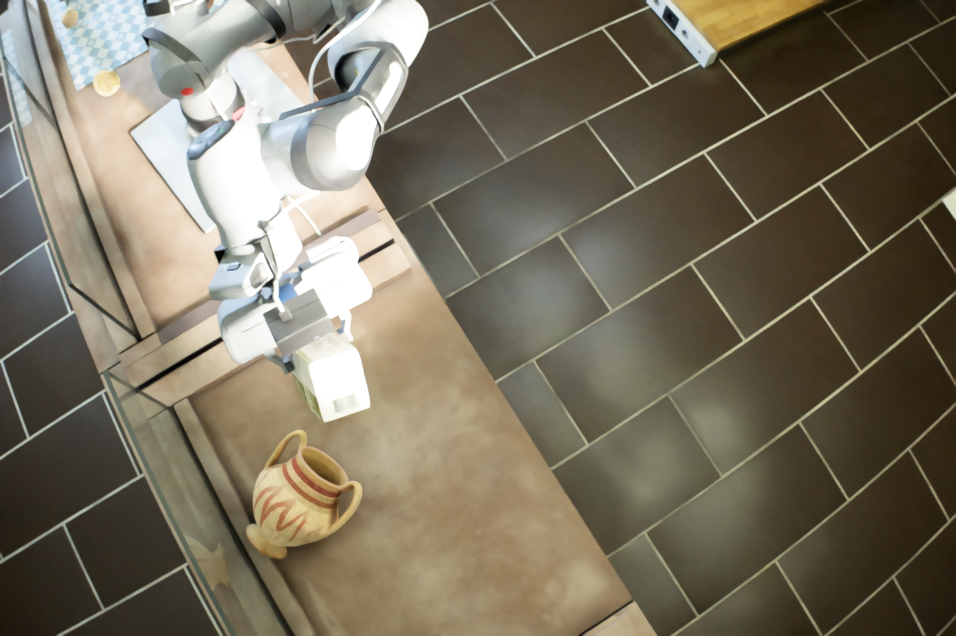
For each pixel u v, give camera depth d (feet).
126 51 5.197
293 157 2.856
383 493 4.344
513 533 4.299
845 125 8.617
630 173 8.295
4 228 7.927
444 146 8.323
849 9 9.209
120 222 4.790
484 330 7.728
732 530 7.205
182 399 4.371
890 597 7.005
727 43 8.338
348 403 3.074
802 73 8.815
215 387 4.491
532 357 7.661
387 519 4.302
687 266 7.999
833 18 9.133
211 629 6.782
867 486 7.351
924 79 8.933
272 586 4.073
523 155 8.318
